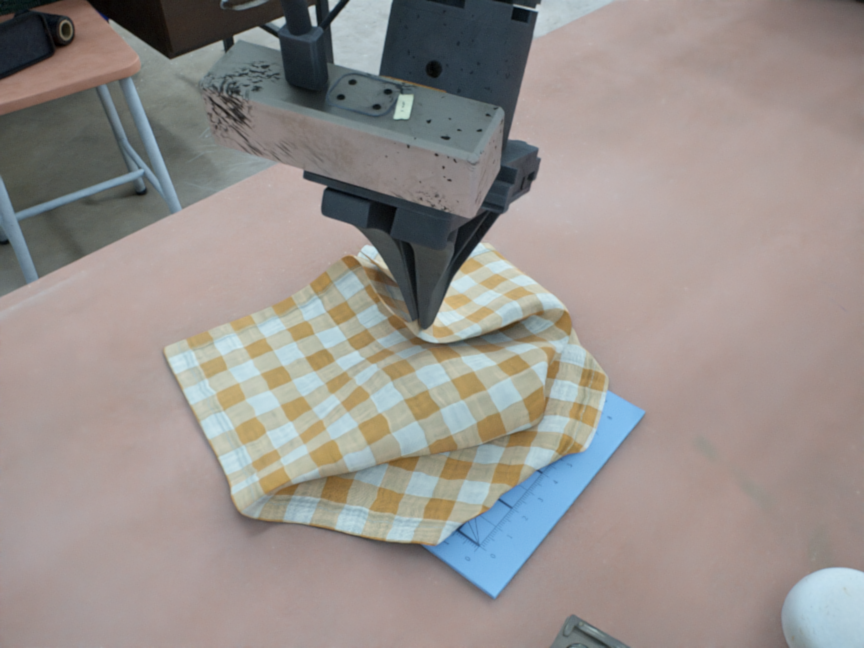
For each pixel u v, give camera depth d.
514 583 0.361
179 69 2.300
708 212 0.546
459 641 0.342
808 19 0.746
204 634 0.345
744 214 0.545
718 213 0.545
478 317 0.434
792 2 0.771
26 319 0.476
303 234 0.530
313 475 0.375
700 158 0.590
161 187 1.571
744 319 0.475
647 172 0.578
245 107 0.243
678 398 0.434
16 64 1.362
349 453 0.378
